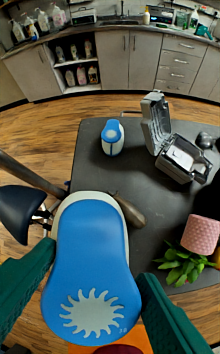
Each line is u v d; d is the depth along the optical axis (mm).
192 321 673
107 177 387
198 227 229
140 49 905
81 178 392
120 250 63
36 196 629
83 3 639
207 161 314
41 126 1475
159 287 60
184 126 428
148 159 395
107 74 1229
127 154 405
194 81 1139
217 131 415
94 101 1533
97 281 54
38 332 711
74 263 57
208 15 516
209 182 356
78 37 1076
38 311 811
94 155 413
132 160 398
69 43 1147
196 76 1066
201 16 570
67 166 1261
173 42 762
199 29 557
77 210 73
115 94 1553
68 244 61
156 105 283
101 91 1538
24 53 843
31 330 714
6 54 772
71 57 1148
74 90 1489
